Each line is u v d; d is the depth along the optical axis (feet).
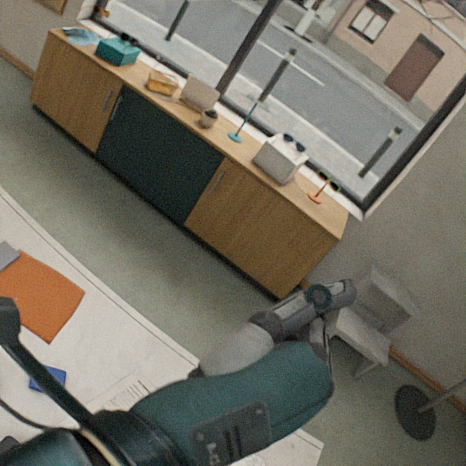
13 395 1.744
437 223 6.611
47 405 1.818
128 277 6.319
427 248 6.895
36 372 0.474
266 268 7.136
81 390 1.992
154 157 7.026
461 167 5.995
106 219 6.941
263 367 0.605
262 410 0.566
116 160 7.400
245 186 6.576
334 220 6.660
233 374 0.594
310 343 0.669
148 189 7.398
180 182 7.044
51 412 1.802
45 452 0.413
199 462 0.514
